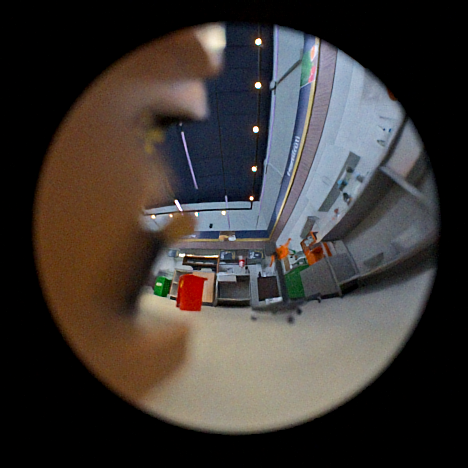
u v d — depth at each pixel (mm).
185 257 2979
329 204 1449
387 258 447
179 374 85
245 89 2701
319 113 1030
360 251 871
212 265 2825
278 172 3797
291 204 3120
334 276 884
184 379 79
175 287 2217
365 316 172
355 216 823
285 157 3086
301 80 836
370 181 444
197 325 535
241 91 2802
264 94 2855
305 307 909
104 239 59
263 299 3752
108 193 62
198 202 8413
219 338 364
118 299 120
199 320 675
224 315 1002
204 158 6059
